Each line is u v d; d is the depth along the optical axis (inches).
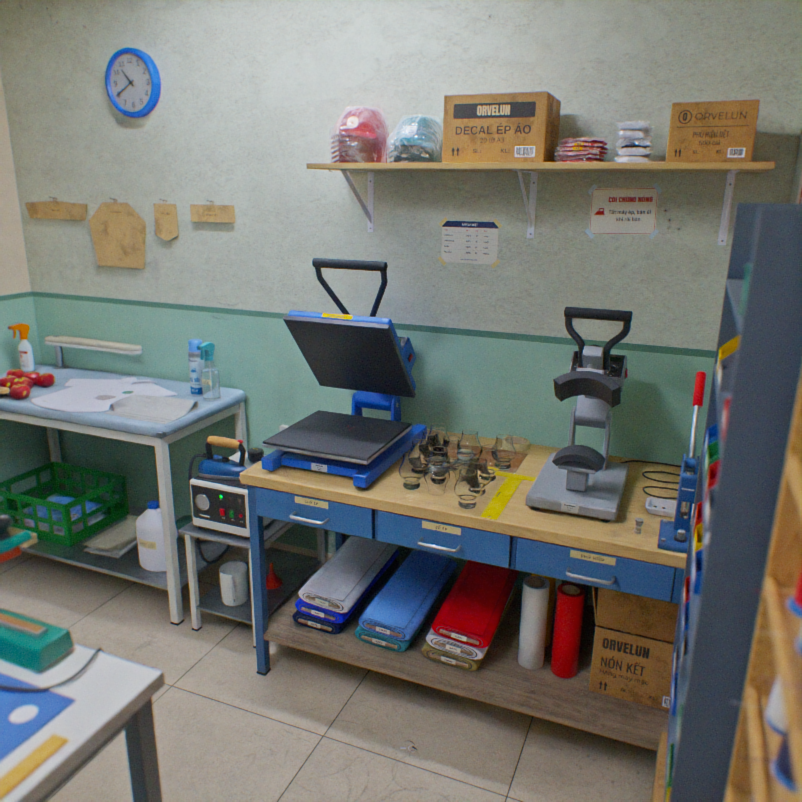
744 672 42.51
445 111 85.37
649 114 86.63
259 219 111.25
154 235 119.81
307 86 102.49
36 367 132.59
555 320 97.61
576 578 76.64
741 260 59.46
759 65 81.05
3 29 120.63
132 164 117.74
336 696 95.33
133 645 105.37
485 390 104.23
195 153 112.57
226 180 111.69
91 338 131.41
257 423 121.84
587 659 92.97
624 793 80.53
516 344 100.61
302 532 124.31
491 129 83.94
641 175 88.74
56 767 43.46
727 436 39.36
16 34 119.87
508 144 83.69
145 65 110.69
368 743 87.30
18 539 50.51
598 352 81.45
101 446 137.80
